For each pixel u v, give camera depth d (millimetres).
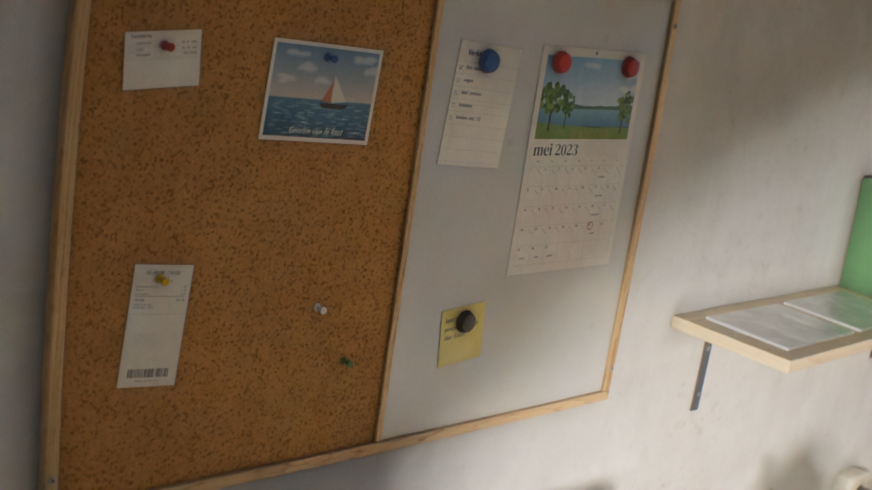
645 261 1813
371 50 1325
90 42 1094
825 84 2041
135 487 1271
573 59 1556
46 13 1068
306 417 1414
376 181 1386
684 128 1787
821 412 2391
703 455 2103
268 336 1341
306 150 1305
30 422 1174
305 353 1385
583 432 1828
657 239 1818
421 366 1524
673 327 1905
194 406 1297
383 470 1548
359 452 1482
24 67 1068
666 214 1816
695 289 1930
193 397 1292
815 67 2003
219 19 1183
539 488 1792
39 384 1170
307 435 1423
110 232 1167
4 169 1083
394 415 1515
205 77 1192
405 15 1346
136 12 1118
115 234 1171
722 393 2086
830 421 2434
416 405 1538
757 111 1913
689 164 1822
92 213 1147
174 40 1154
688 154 1813
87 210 1142
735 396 2121
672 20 1668
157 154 1179
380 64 1340
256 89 1238
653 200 1783
